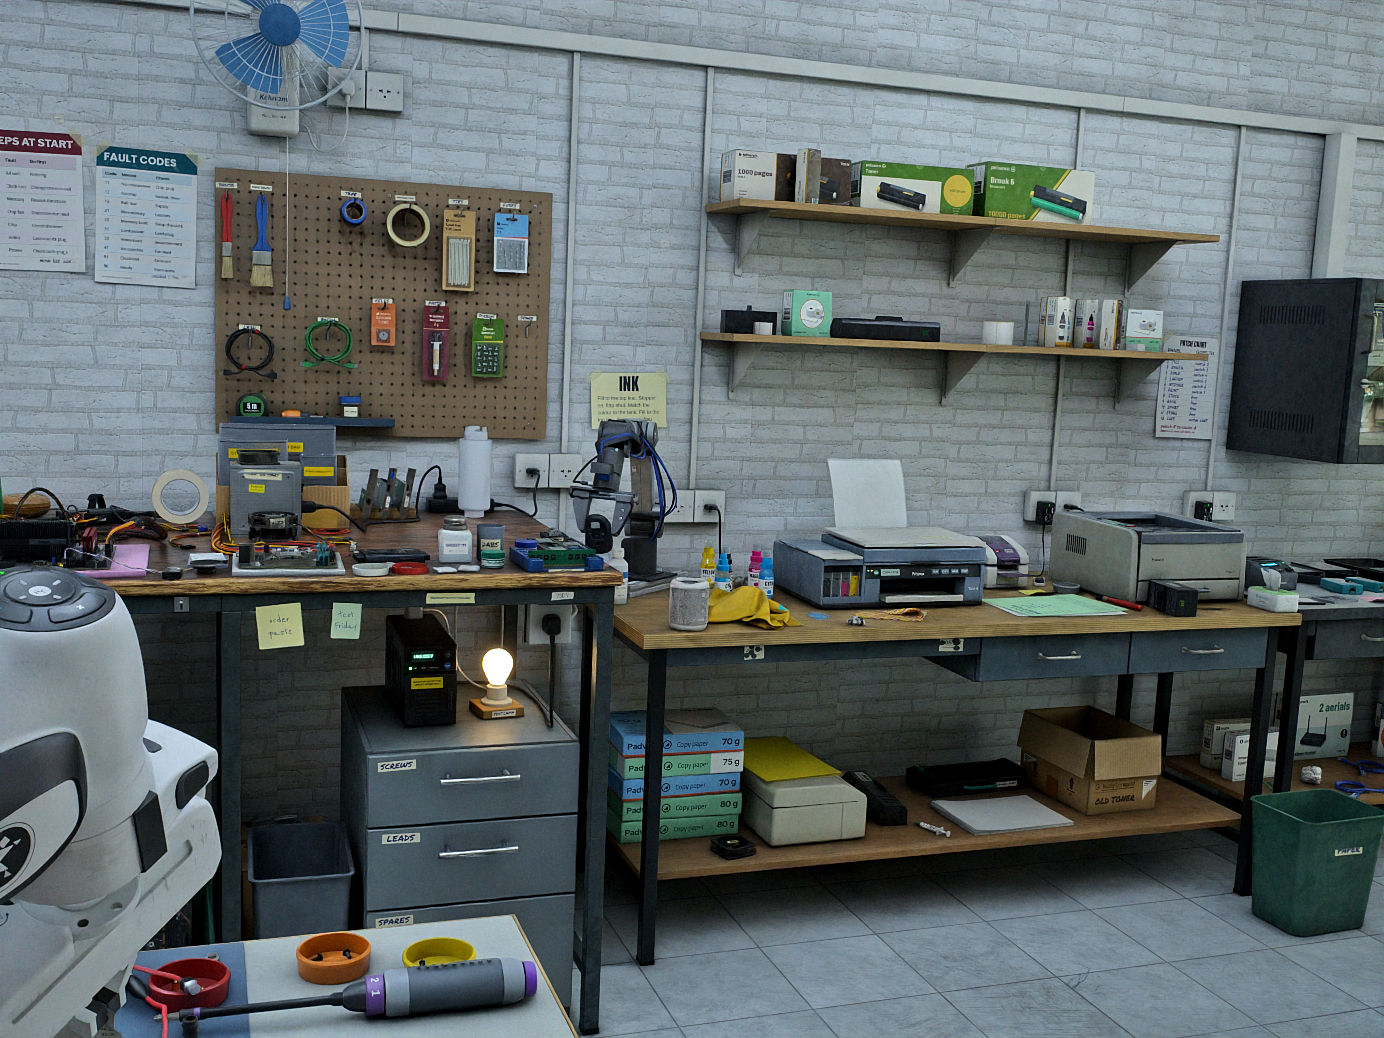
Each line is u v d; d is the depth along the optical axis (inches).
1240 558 140.50
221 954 52.41
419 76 126.94
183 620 127.04
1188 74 153.75
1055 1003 116.54
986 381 150.97
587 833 106.35
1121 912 136.02
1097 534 141.52
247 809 131.44
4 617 25.35
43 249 118.78
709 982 117.62
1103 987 119.84
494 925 56.14
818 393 144.62
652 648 114.62
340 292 126.57
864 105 141.66
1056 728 144.50
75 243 119.50
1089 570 142.82
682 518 140.39
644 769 118.69
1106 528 140.11
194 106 121.11
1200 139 155.48
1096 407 156.09
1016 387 152.32
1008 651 127.75
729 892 136.75
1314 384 149.55
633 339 137.21
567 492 137.26
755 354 135.12
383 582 97.25
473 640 136.29
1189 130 154.84
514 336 132.40
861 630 120.82
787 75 138.40
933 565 131.41
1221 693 167.85
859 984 118.44
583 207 133.66
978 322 149.60
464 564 103.49
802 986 117.62
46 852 25.70
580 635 139.87
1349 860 131.99
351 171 126.19
